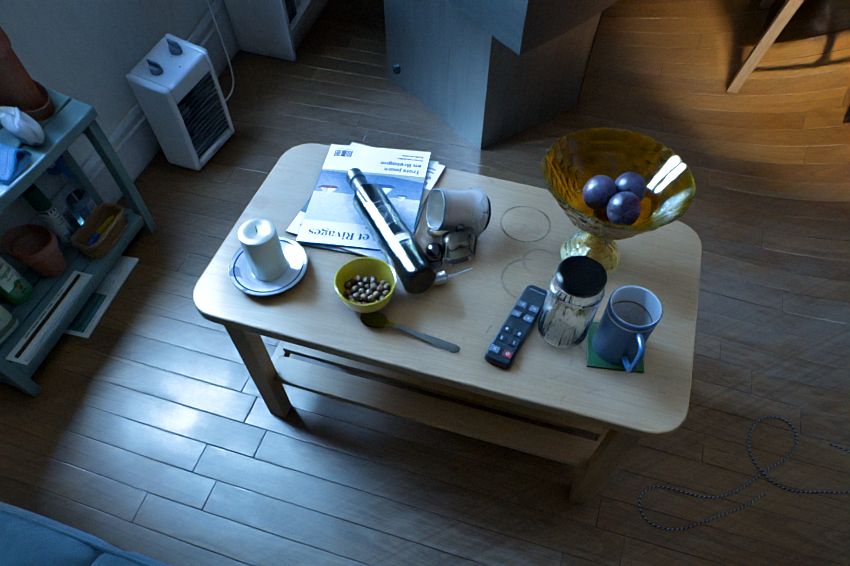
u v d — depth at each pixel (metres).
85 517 1.155
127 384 1.306
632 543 1.123
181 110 1.583
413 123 1.748
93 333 1.378
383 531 1.138
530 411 1.099
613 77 1.864
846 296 1.413
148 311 1.406
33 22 1.358
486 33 1.390
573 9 1.183
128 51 1.554
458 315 0.887
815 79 1.788
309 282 0.920
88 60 1.458
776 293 1.422
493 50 1.415
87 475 1.199
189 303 1.416
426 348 0.858
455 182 1.029
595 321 0.873
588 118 1.760
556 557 1.112
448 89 1.643
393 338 0.867
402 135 1.719
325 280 0.922
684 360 0.845
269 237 0.842
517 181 1.616
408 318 0.885
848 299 1.408
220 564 1.109
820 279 1.442
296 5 1.915
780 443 1.223
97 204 1.494
